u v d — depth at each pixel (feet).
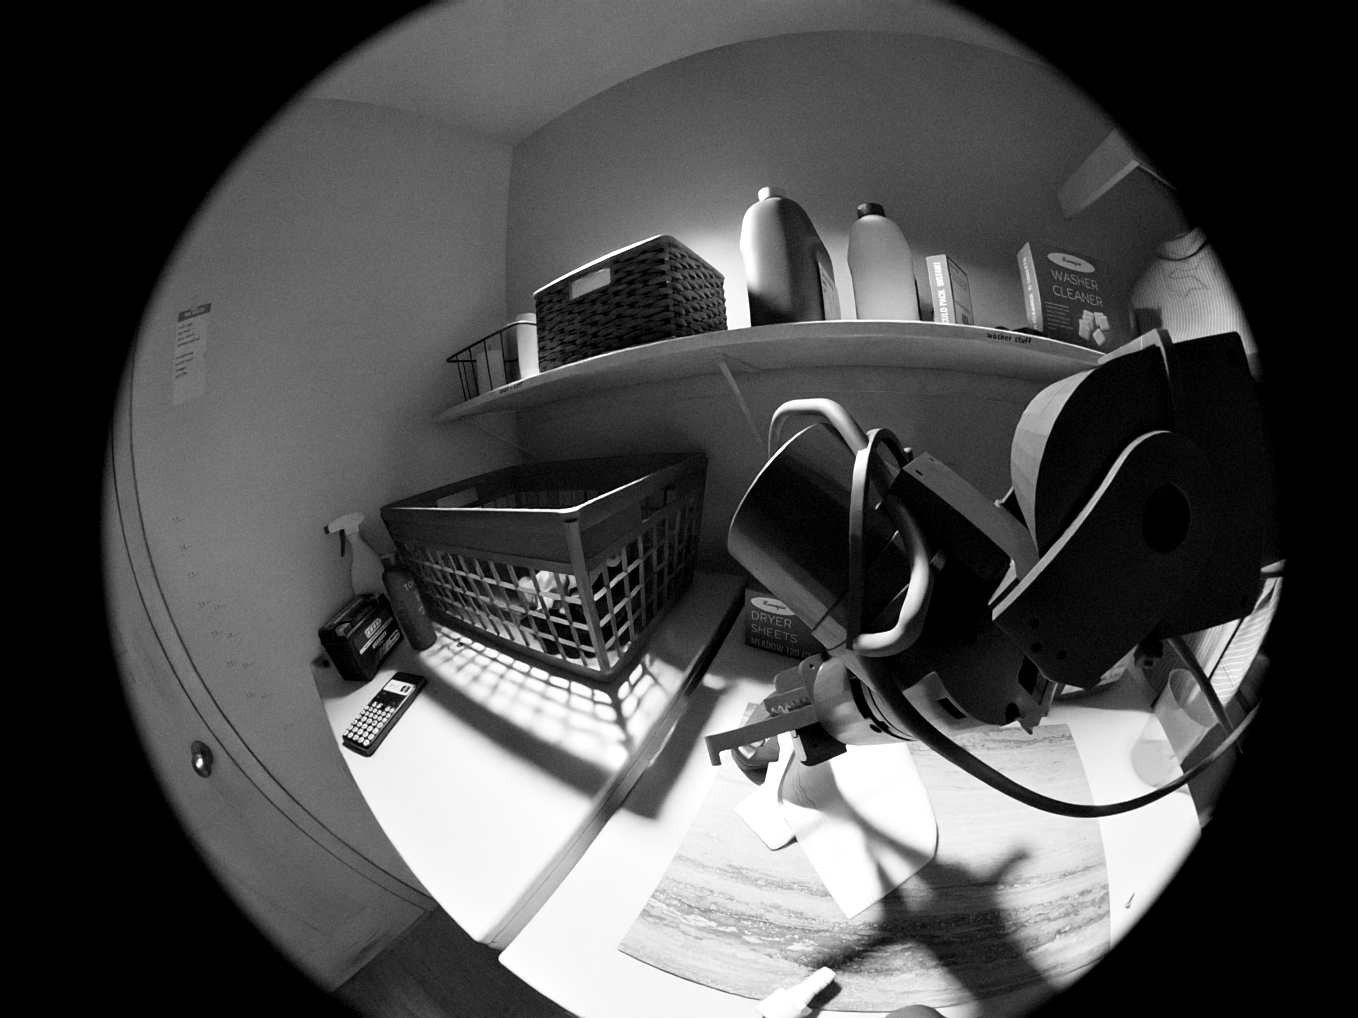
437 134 1.119
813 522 0.295
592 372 1.517
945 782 0.693
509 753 0.983
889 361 1.468
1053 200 0.630
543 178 2.005
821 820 0.679
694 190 1.694
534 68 0.837
